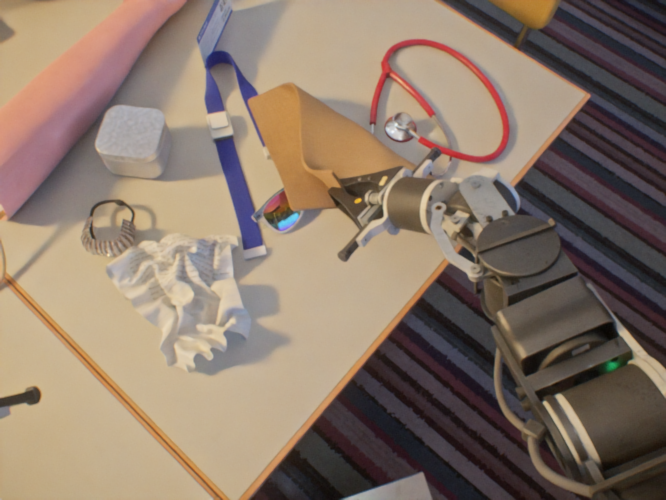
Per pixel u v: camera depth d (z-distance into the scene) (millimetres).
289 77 831
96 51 744
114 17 781
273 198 703
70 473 582
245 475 590
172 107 796
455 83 844
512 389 1386
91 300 665
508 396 1378
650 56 1913
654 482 300
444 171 763
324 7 899
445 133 792
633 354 386
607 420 349
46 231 701
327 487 1266
